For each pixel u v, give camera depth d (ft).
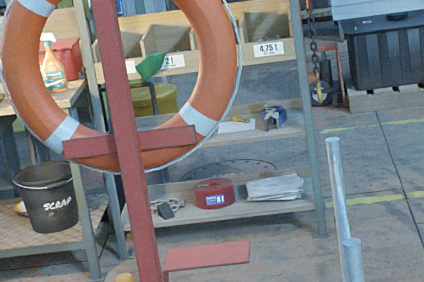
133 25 16.306
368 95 21.872
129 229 15.835
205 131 10.068
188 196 16.749
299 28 14.875
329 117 21.855
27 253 15.248
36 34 9.906
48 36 14.888
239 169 19.312
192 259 10.534
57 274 15.741
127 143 9.816
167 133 9.979
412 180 17.518
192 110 10.001
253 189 16.154
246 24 16.224
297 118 16.000
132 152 9.838
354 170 18.412
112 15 9.492
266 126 15.509
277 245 15.637
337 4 21.395
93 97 15.281
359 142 19.925
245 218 16.902
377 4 21.383
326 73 22.671
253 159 19.805
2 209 17.013
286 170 16.846
